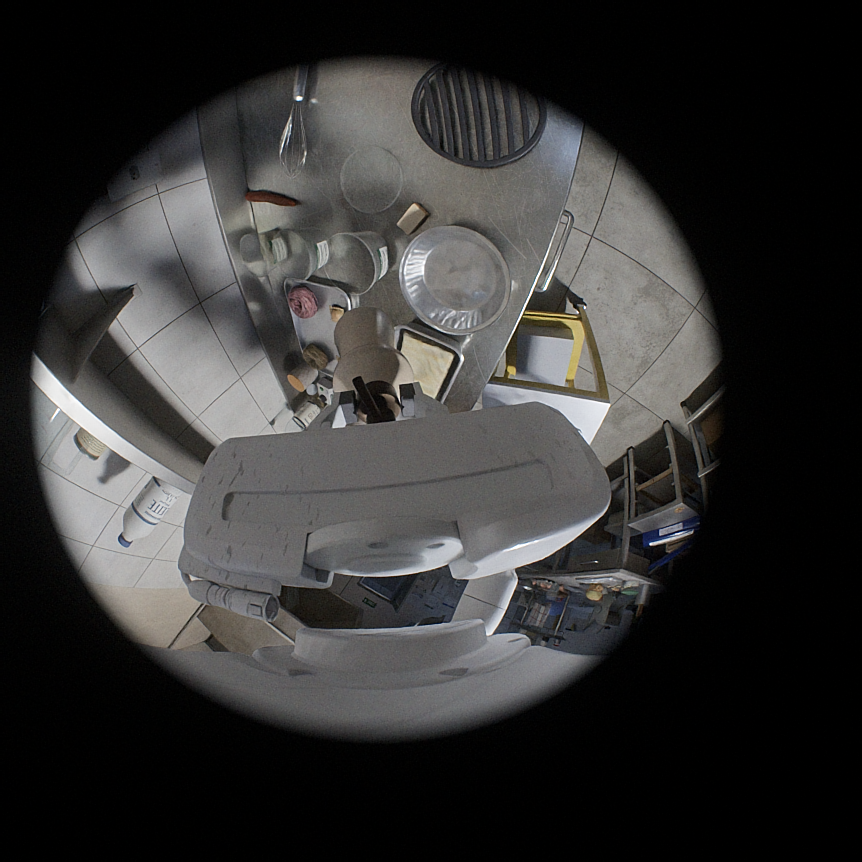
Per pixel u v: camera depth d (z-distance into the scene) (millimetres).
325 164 291
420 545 63
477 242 281
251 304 603
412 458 95
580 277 754
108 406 232
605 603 848
